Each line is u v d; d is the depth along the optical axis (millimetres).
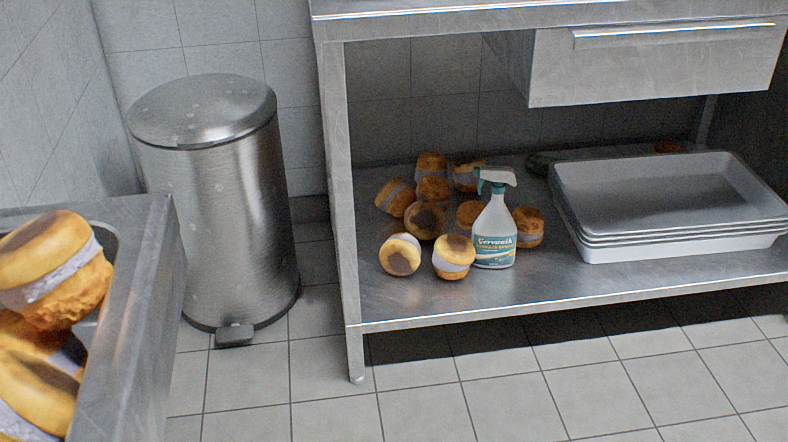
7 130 1122
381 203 1754
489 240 1564
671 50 1164
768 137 1800
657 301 1802
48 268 540
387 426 1497
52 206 678
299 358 1665
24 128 1192
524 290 1555
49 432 487
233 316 1697
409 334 1724
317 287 1875
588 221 1686
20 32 1209
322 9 1060
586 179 1824
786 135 1728
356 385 1593
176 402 1560
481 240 1568
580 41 1093
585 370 1615
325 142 1885
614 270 1604
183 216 1518
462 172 1826
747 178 1750
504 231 1551
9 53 1156
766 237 1623
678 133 2128
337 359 1660
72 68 1471
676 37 1113
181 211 1510
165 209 671
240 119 1444
